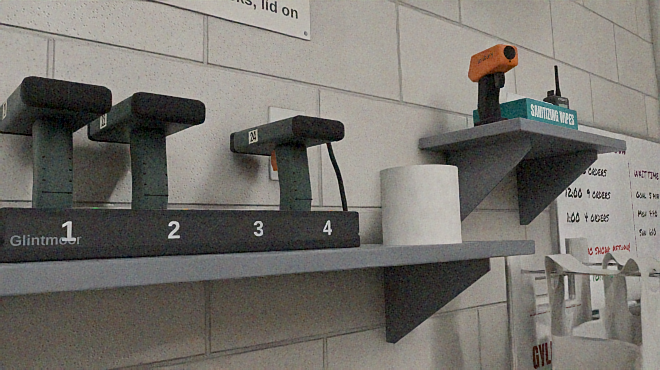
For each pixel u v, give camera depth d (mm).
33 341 597
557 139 977
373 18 1000
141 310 677
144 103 512
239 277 490
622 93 1699
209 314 735
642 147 1722
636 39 1823
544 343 961
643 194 1689
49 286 390
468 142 980
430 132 1071
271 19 846
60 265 396
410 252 636
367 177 949
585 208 1428
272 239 586
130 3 707
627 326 1037
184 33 752
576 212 1394
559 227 1330
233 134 748
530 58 1351
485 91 1000
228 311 753
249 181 796
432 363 1009
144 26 716
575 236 1378
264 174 814
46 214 447
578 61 1522
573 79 1490
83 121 530
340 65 935
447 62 1130
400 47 1040
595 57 1597
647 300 758
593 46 1596
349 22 959
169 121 535
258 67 826
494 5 1269
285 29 862
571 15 1524
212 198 755
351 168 927
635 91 1770
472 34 1199
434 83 1095
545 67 1396
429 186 716
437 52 1112
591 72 1569
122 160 680
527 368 918
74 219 461
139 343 671
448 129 1109
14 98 485
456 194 740
